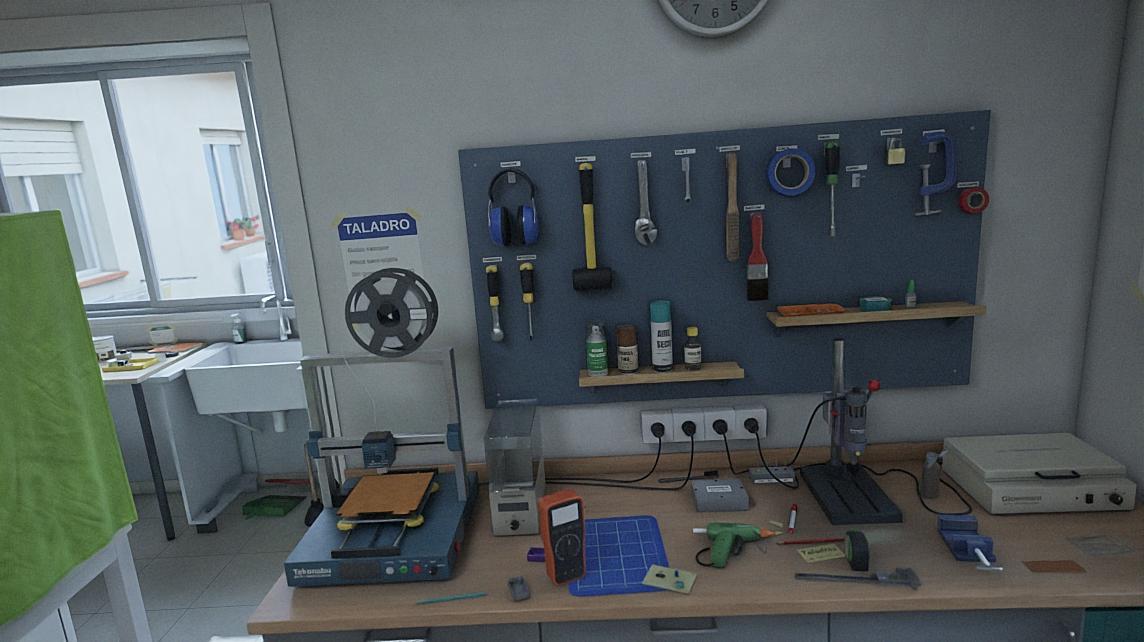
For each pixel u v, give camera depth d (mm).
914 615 1425
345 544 1547
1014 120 1712
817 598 1383
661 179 1746
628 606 1398
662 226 1774
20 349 1537
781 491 1802
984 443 1779
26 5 1729
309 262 1853
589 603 1414
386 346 1592
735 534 1573
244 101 3562
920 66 1689
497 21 1697
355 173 1799
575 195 1763
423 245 1839
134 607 1883
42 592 1553
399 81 1740
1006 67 1684
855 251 1773
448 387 1652
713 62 1703
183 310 3836
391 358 1640
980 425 1906
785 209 1753
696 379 1761
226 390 3366
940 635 1434
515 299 1835
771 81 1709
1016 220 1770
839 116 1723
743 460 1939
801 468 1869
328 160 1793
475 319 1884
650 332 1844
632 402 1926
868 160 1718
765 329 1831
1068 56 1674
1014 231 1777
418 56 1723
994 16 1658
